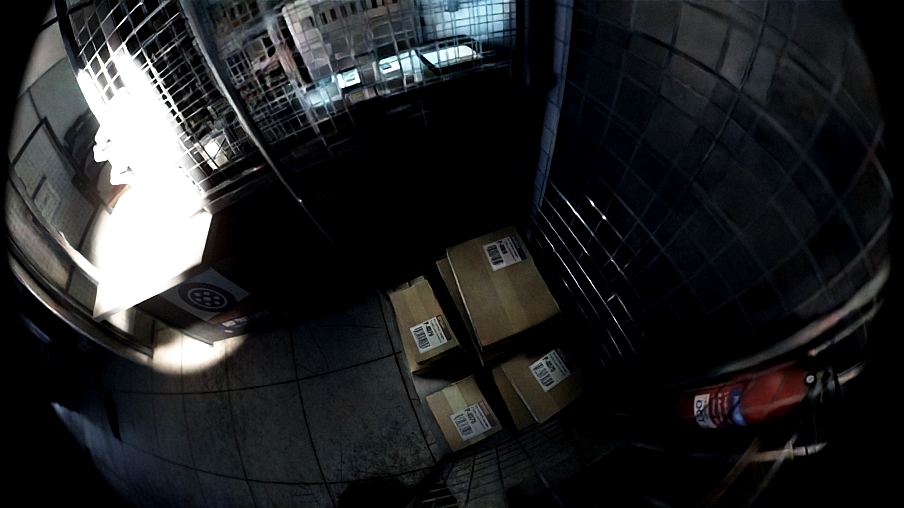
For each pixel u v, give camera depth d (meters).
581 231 0.941
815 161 0.129
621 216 0.698
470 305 0.776
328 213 0.926
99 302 0.396
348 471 0.787
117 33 0.173
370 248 1.168
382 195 0.969
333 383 1.093
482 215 1.244
